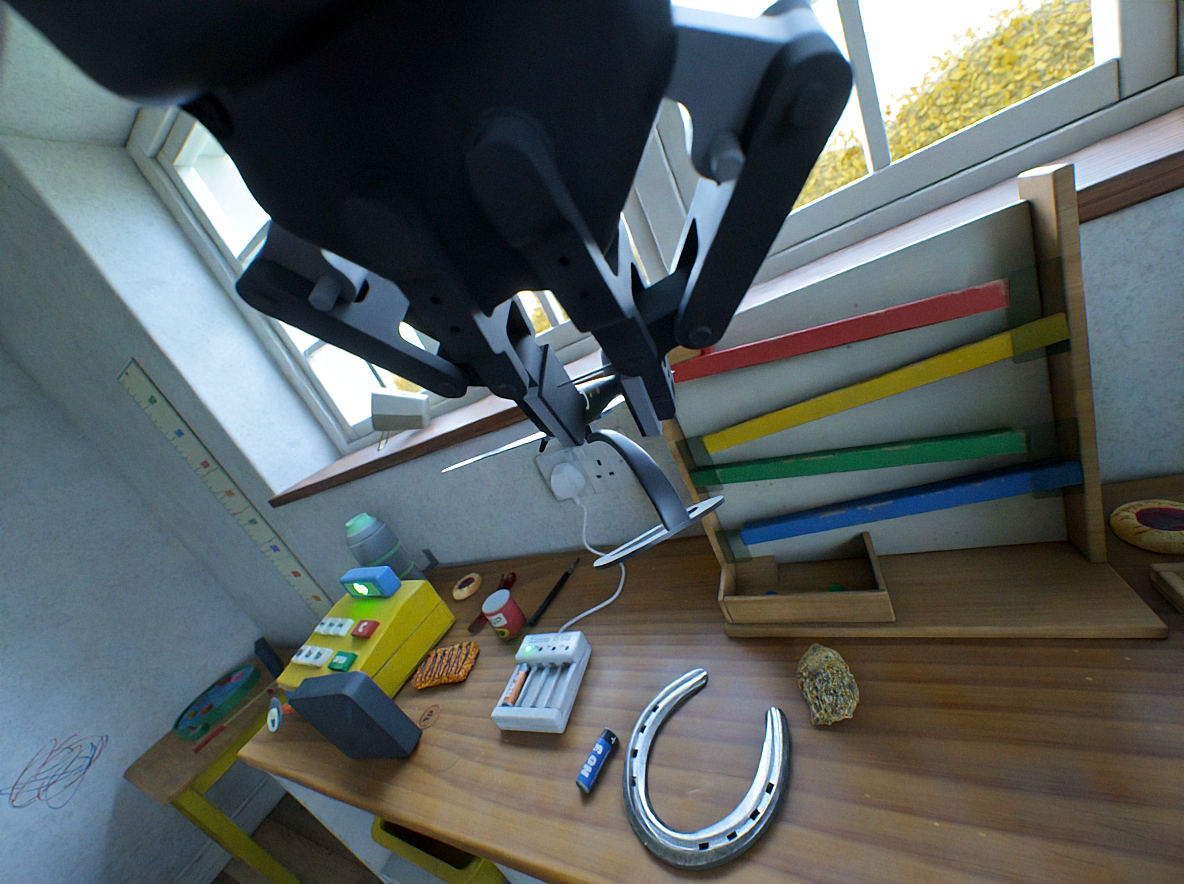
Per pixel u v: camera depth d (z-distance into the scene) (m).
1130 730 0.249
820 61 0.057
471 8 0.054
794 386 0.376
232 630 1.579
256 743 0.628
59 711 1.217
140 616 1.394
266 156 0.072
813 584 0.426
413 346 0.116
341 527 1.026
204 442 1.087
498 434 0.689
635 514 0.658
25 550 1.236
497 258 0.087
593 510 0.688
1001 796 0.249
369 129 0.067
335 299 0.102
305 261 0.098
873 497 0.391
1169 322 0.348
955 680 0.310
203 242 1.043
